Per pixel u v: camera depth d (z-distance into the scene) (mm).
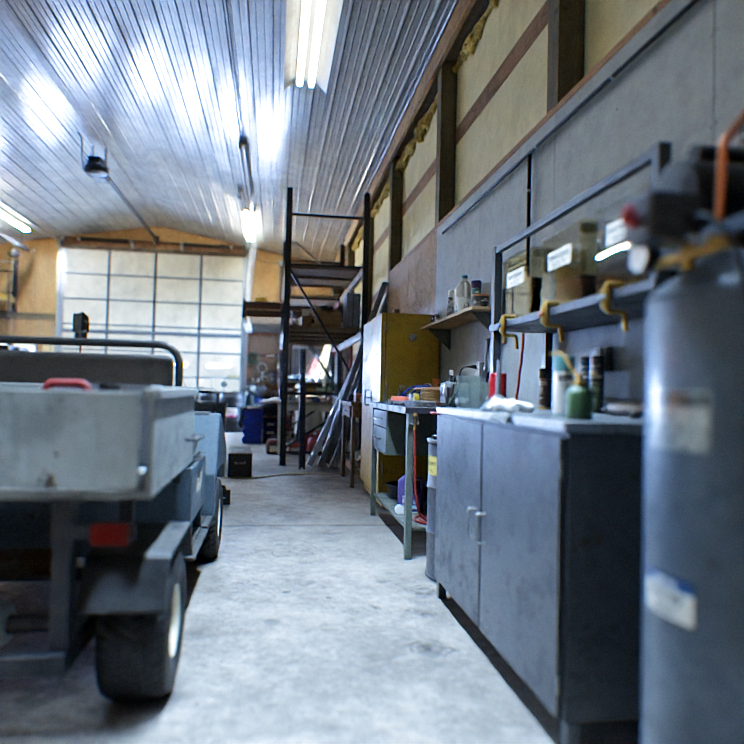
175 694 2091
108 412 1693
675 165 1431
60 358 2602
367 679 2234
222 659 2369
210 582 3297
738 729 1089
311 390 12453
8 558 2232
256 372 16361
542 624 1886
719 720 1112
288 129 8549
